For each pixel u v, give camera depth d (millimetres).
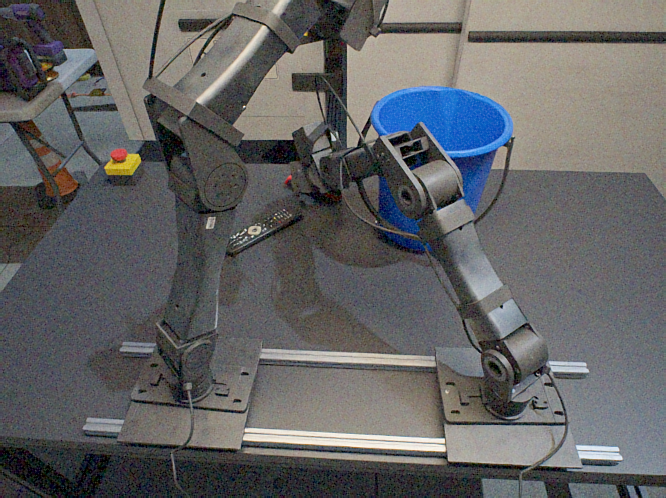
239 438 631
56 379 733
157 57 1492
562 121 1303
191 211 489
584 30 1116
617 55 1158
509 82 1223
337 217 1026
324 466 687
